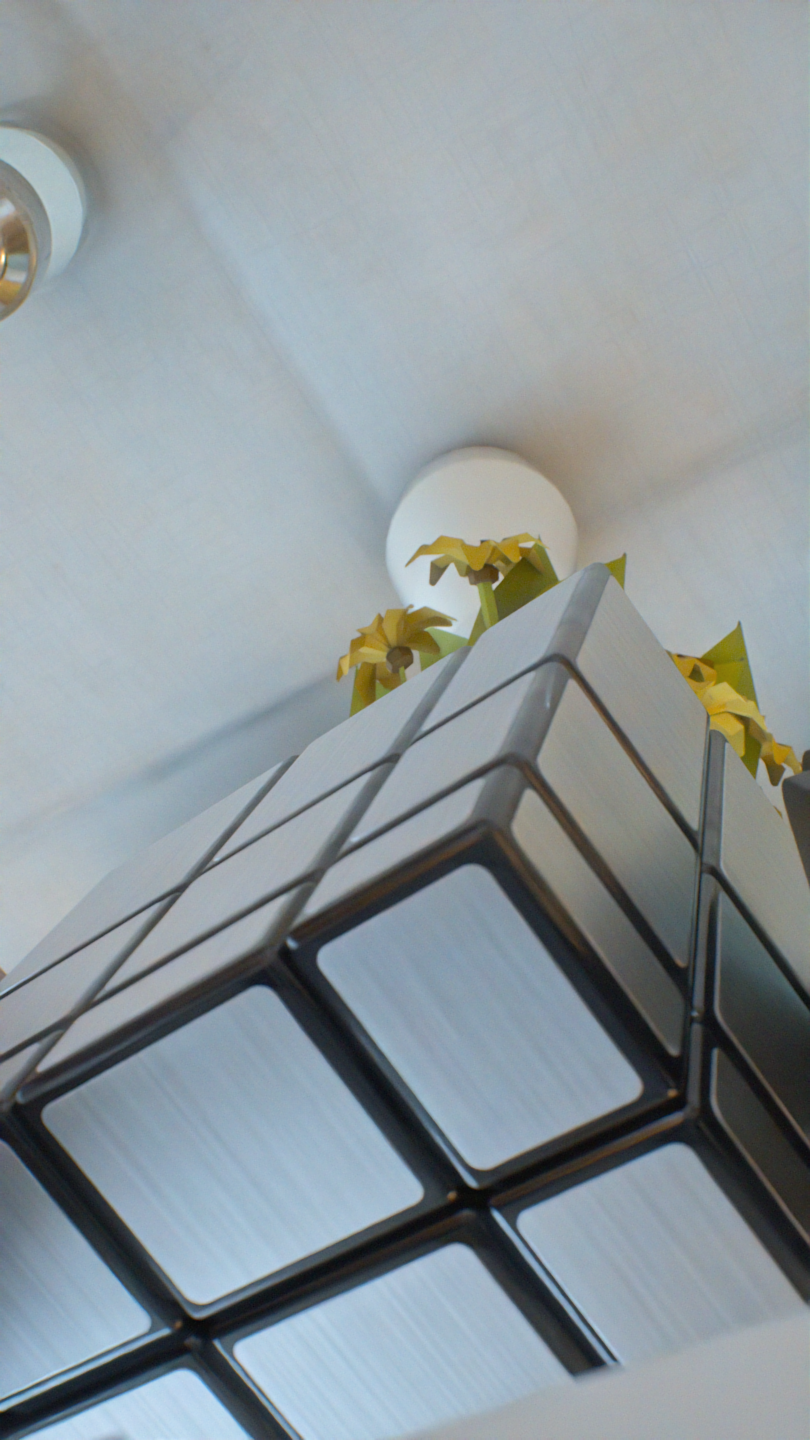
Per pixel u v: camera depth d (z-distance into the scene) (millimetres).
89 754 489
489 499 400
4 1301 82
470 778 75
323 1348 78
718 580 462
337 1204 75
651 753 96
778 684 481
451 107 392
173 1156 76
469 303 418
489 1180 72
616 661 102
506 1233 73
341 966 70
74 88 388
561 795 76
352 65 387
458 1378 77
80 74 387
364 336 422
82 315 418
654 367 428
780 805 504
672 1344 73
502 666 99
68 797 496
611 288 417
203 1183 76
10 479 441
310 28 382
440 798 76
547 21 382
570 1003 68
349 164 399
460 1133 71
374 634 267
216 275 413
